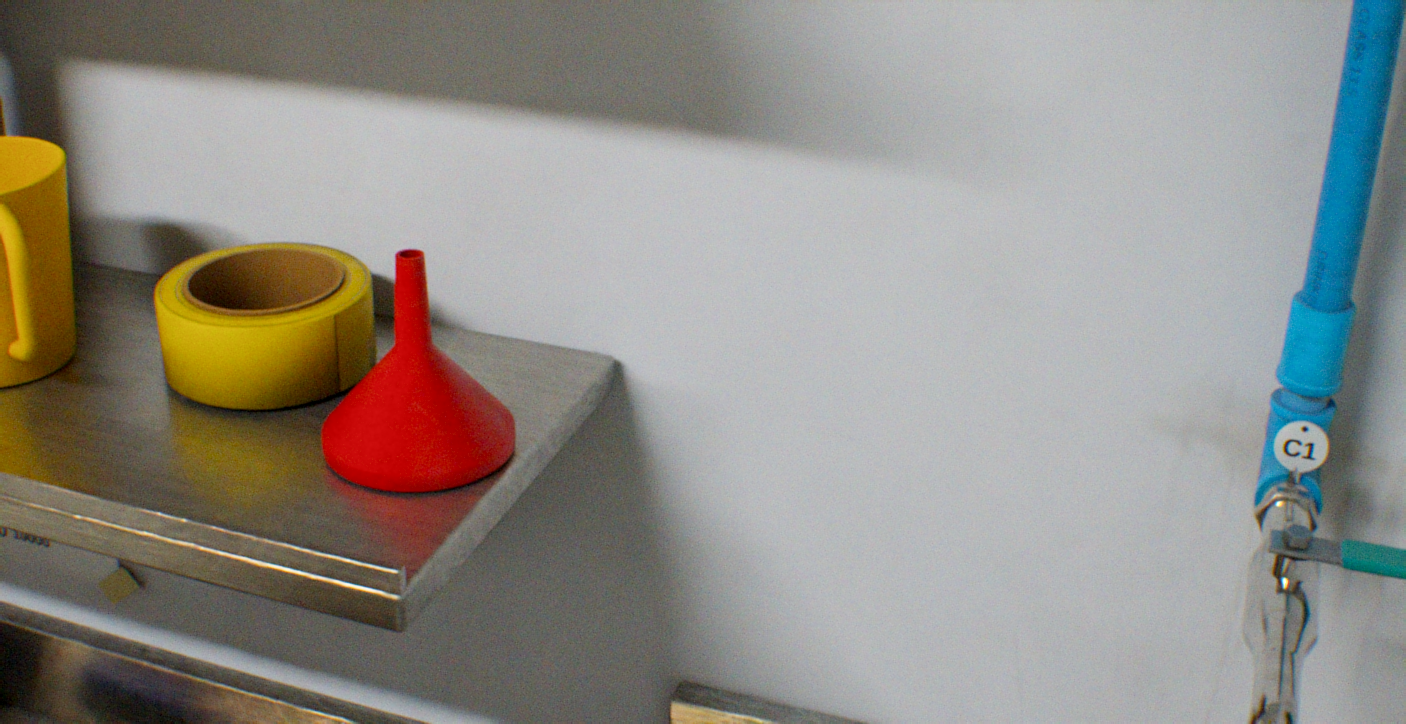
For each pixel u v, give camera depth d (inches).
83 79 36.23
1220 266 29.59
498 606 38.73
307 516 28.58
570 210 33.57
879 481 33.91
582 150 32.90
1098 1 28.29
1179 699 33.76
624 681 38.45
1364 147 26.03
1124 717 34.39
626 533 36.58
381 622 26.92
